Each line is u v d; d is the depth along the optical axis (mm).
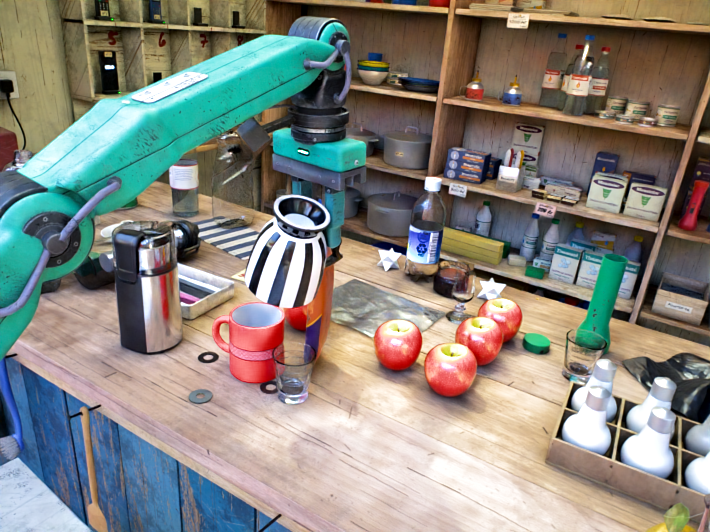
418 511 620
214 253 1234
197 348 882
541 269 2385
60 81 1951
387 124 2848
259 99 517
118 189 430
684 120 2166
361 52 2799
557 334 1021
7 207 388
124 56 2111
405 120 2788
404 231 2689
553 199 2235
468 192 2731
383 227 2686
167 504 1026
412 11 2349
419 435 737
